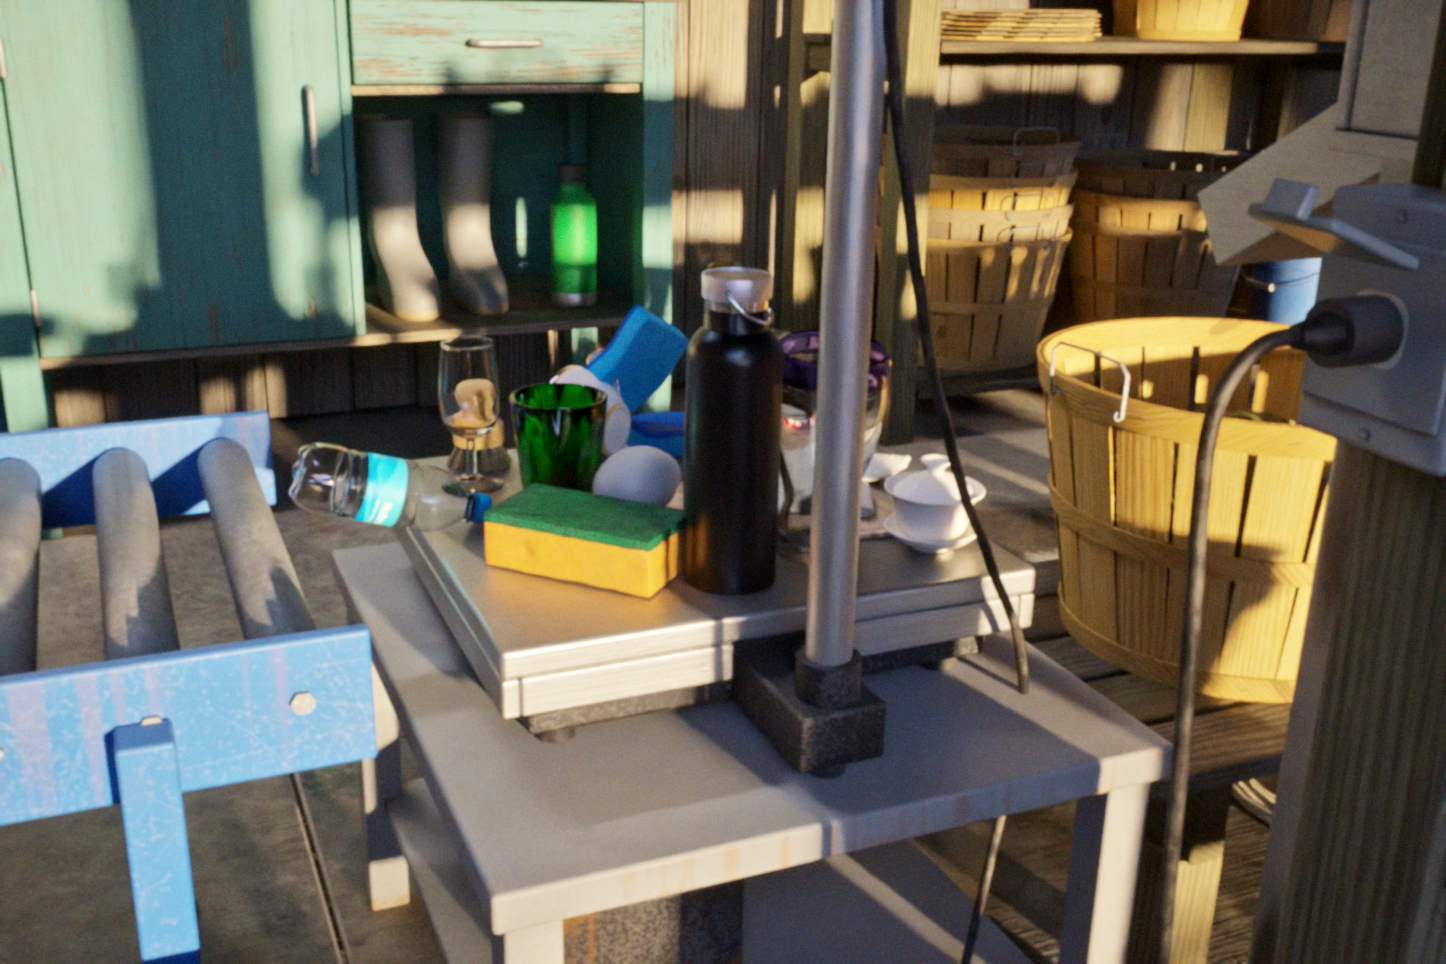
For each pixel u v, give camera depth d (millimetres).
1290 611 1473
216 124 2435
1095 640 1535
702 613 1087
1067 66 3673
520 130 3140
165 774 868
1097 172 3421
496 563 1159
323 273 2580
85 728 876
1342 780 815
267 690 914
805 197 3403
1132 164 3740
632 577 1108
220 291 2521
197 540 2548
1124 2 3344
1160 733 1385
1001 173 3118
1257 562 1378
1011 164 3111
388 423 3229
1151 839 1414
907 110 2912
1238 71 3887
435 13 2518
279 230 2528
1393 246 678
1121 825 1139
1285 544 1368
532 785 1045
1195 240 3367
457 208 2923
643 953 1211
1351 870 816
